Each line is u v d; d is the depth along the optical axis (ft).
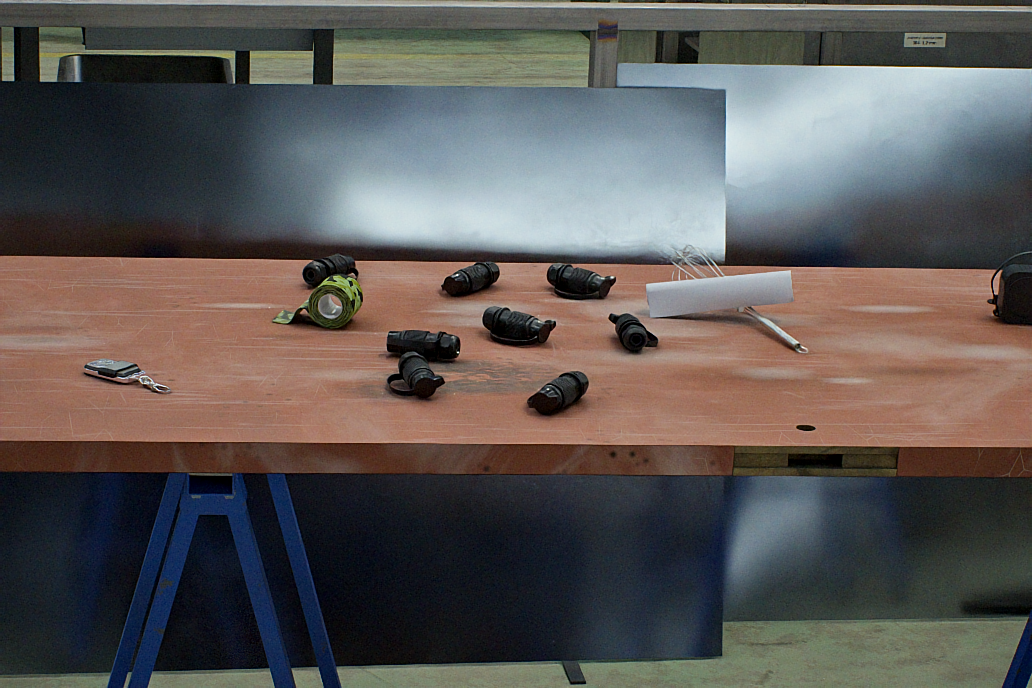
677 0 24.582
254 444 9.130
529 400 9.632
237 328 10.404
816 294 11.222
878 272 11.604
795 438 9.403
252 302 10.759
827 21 14.254
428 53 30.692
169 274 11.106
